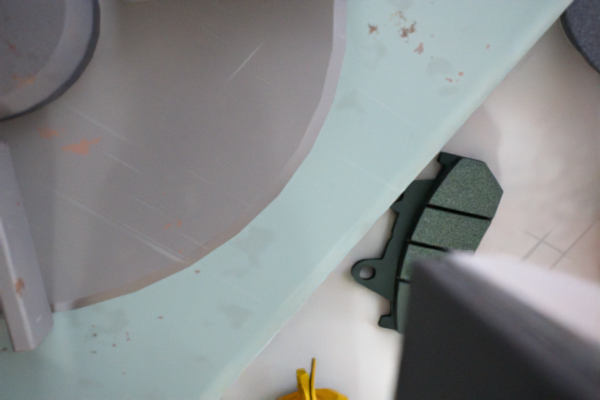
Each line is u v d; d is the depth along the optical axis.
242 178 0.226
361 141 0.230
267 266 0.233
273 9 0.220
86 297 0.227
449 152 0.313
